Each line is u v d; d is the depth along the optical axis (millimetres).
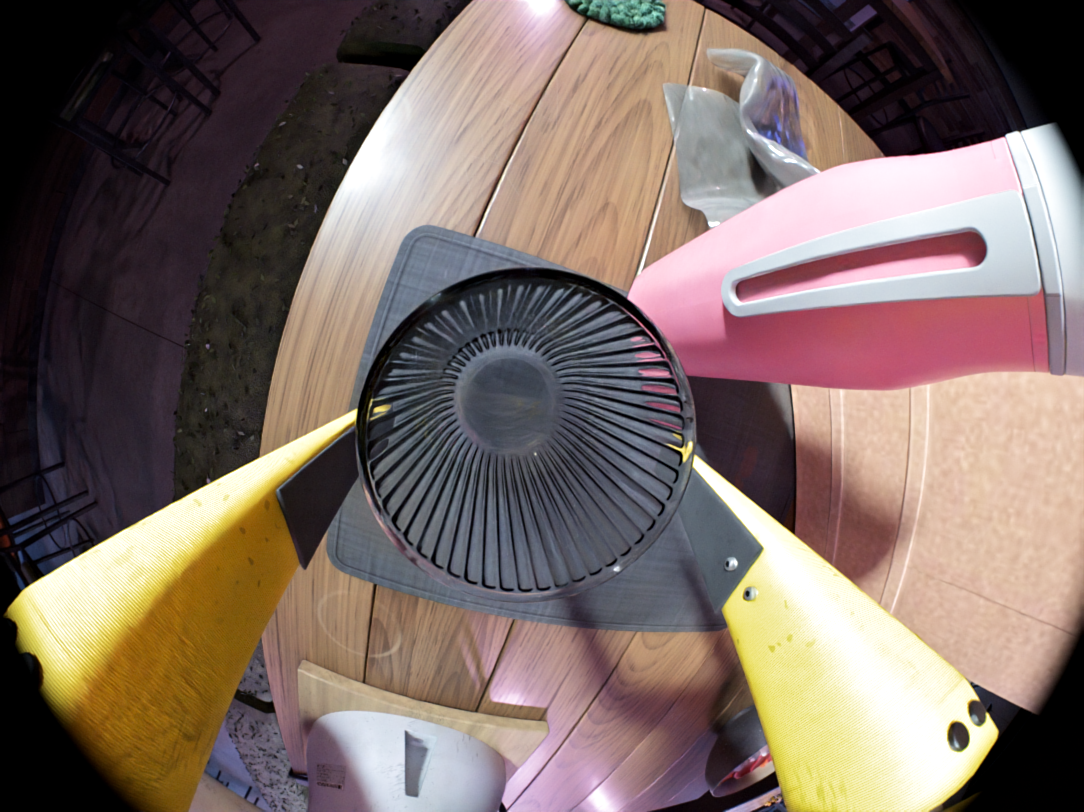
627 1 165
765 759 232
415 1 431
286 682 193
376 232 175
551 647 223
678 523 221
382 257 178
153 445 977
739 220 97
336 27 866
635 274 206
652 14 169
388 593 200
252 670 551
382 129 165
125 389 907
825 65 345
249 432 524
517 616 211
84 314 760
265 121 907
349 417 75
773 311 80
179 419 483
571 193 190
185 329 971
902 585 131
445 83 167
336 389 182
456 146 175
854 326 60
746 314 92
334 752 149
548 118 181
